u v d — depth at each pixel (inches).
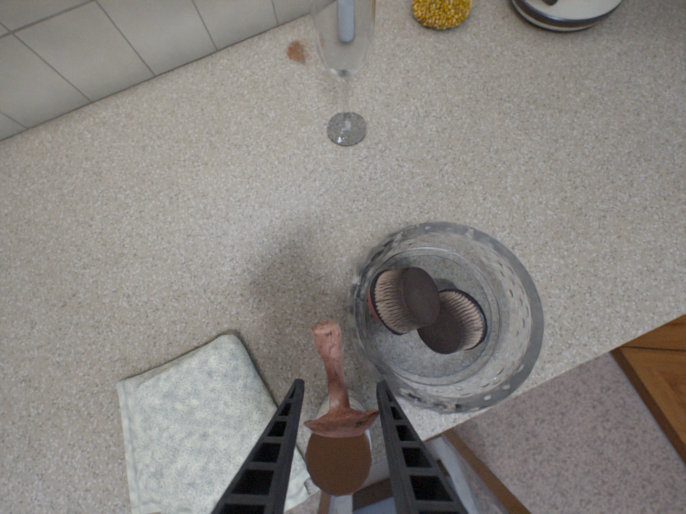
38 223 15.59
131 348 13.63
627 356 38.75
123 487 12.23
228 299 13.89
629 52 15.74
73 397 13.26
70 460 12.62
